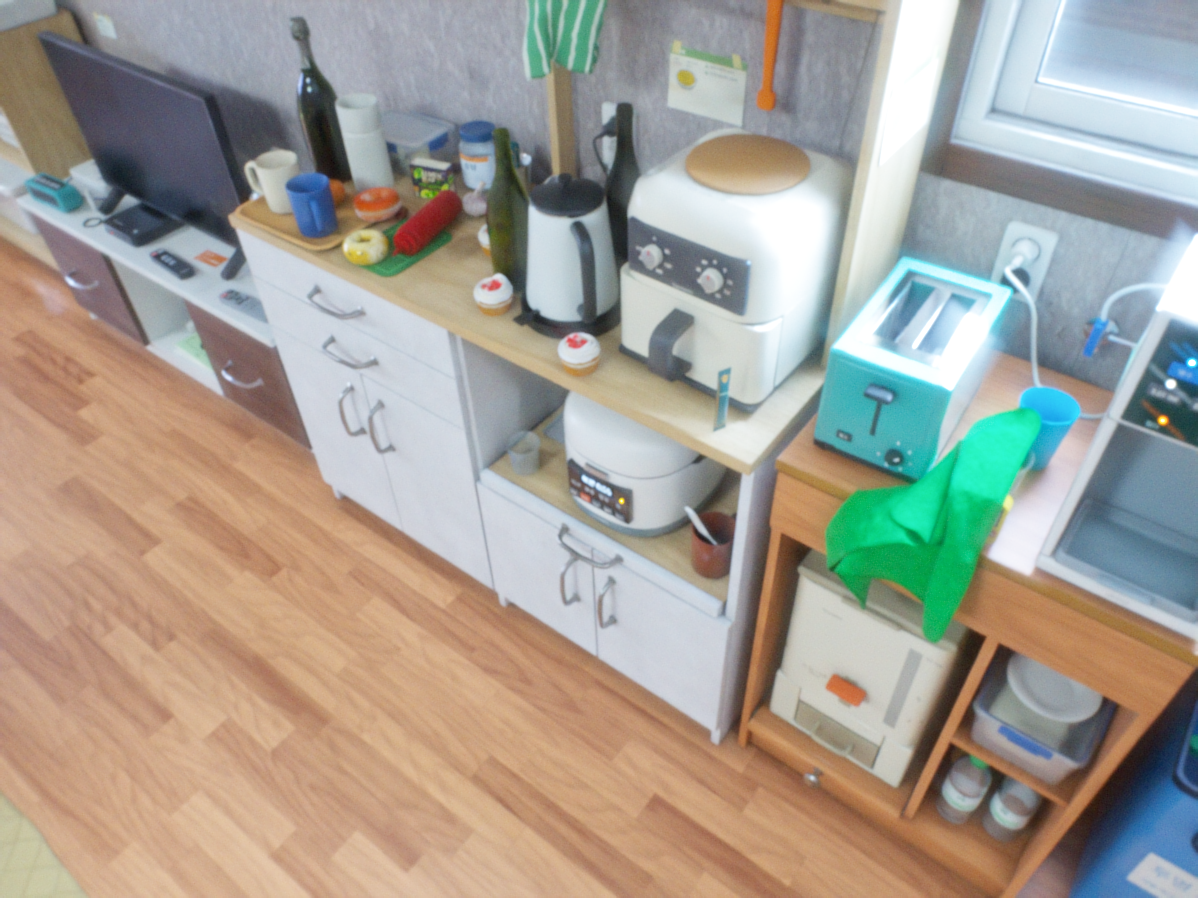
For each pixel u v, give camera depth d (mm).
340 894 1681
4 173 3194
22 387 2778
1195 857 1354
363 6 1920
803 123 1446
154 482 2468
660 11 1489
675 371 1325
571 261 1406
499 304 1522
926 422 1142
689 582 1596
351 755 1879
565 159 1743
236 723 1938
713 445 1301
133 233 2483
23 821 1794
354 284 1662
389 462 2029
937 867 1689
